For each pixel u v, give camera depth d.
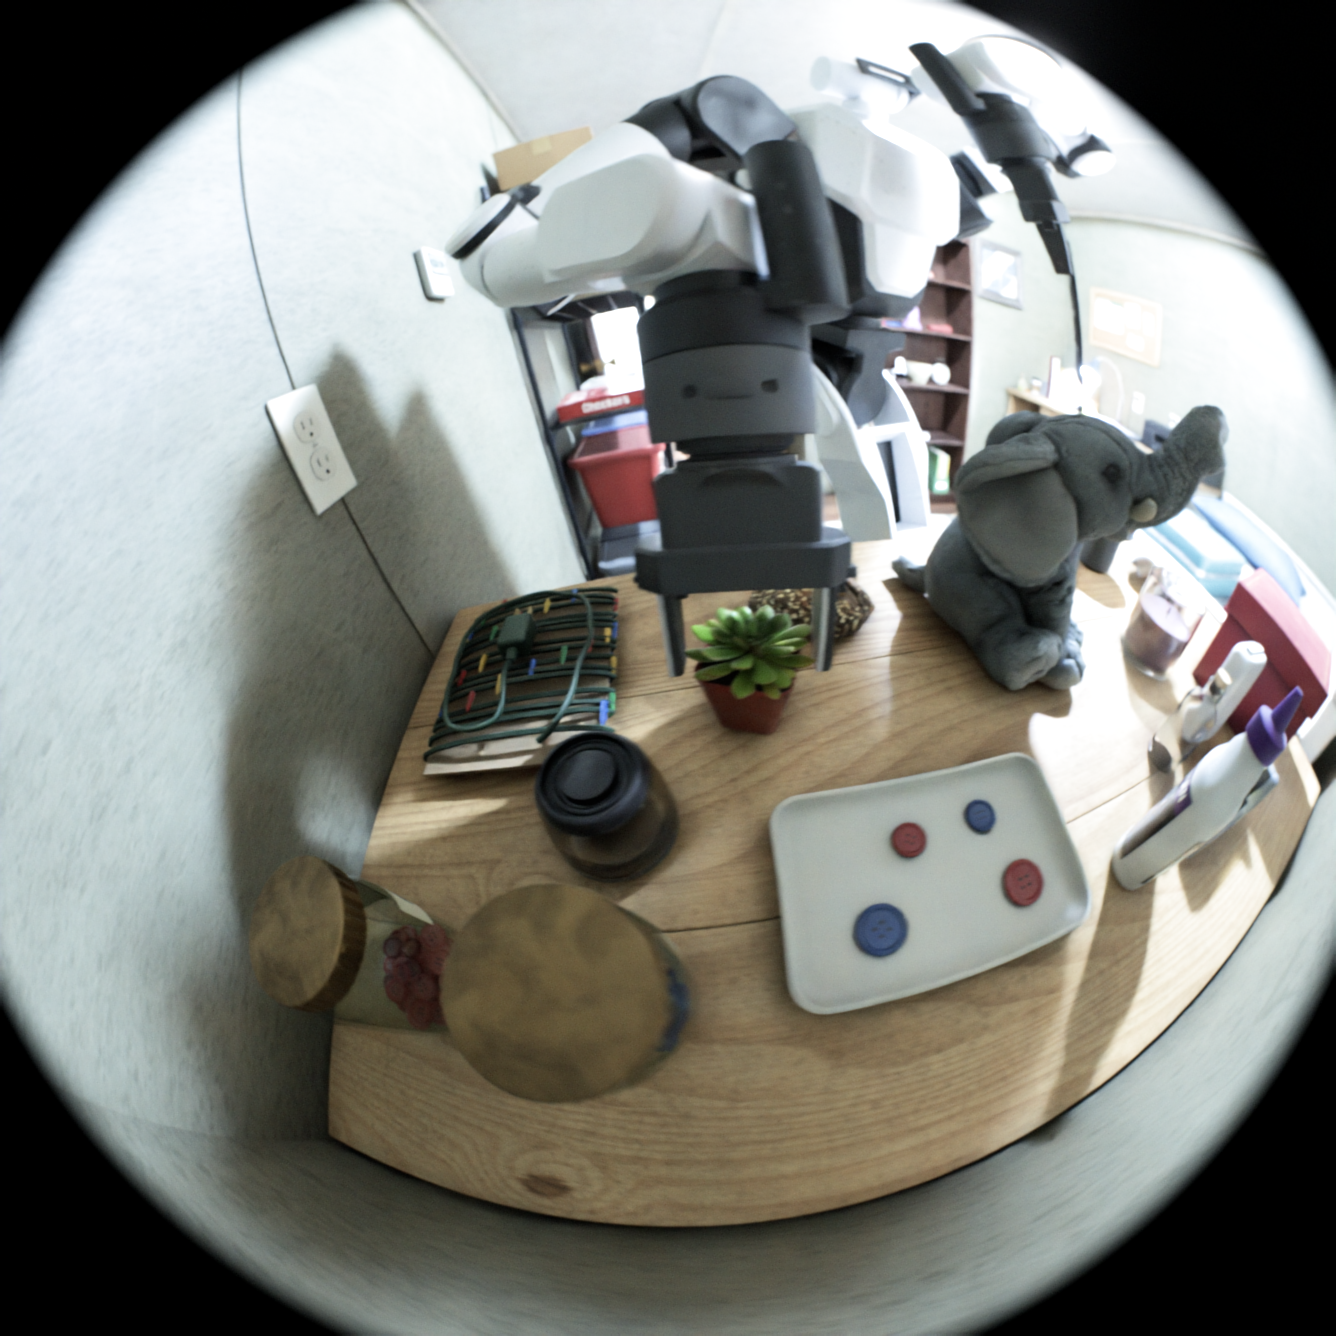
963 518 0.240
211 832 0.144
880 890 0.200
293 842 0.209
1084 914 0.136
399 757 0.337
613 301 0.899
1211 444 0.071
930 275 1.156
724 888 0.225
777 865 0.214
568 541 1.148
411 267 0.346
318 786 0.248
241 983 0.121
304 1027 0.149
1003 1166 0.055
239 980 0.121
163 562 0.126
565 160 0.187
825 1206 0.078
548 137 0.428
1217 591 0.485
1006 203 0.741
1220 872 0.094
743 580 0.212
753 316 0.134
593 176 0.102
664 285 0.143
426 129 0.221
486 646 0.376
